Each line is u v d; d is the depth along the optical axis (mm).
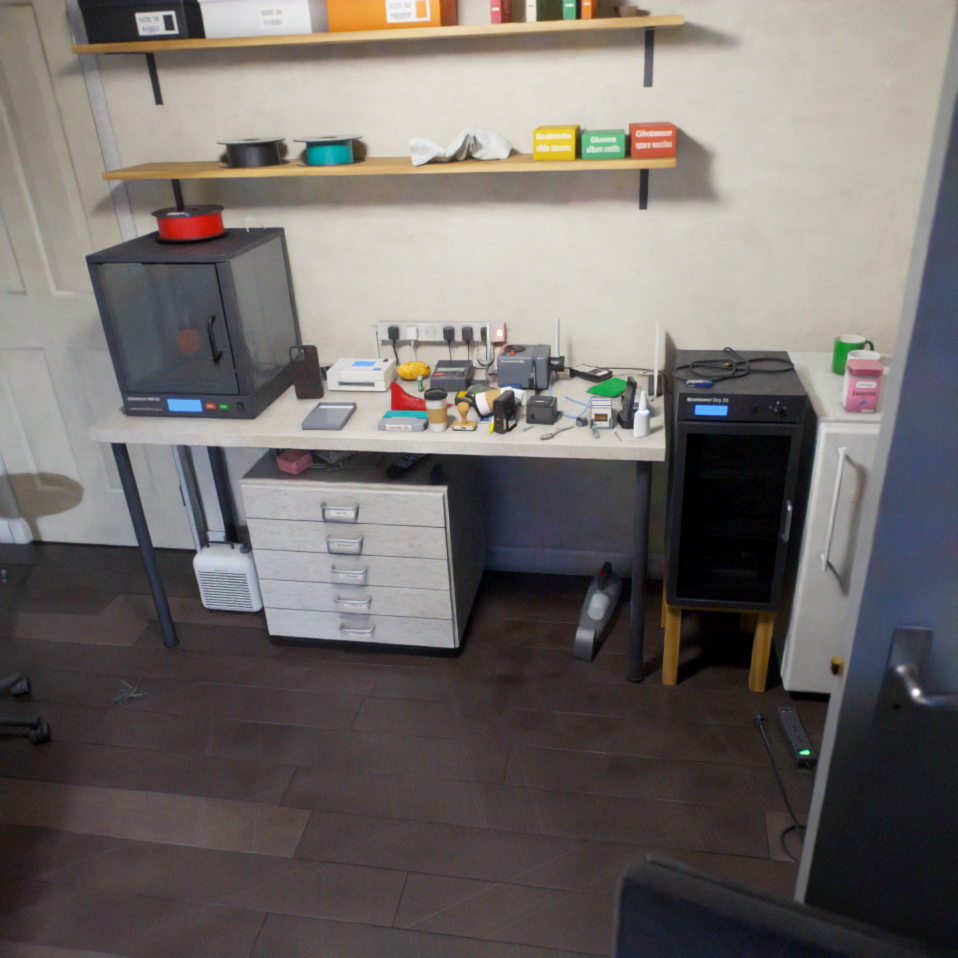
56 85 2516
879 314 2430
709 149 2305
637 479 2176
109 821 2080
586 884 1870
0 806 2137
